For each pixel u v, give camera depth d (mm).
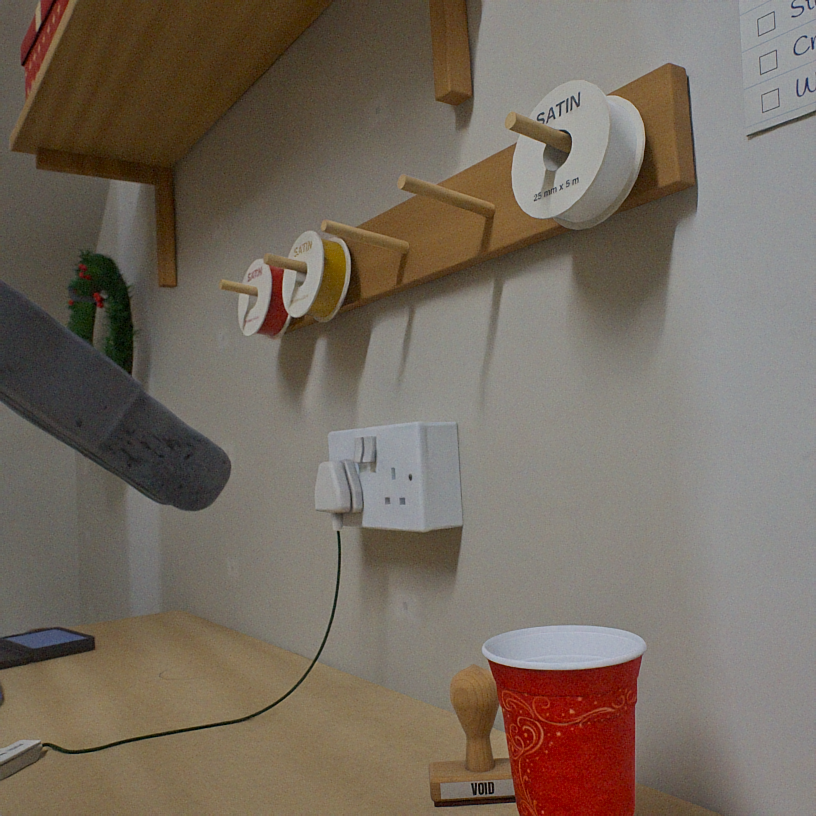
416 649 703
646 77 470
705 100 458
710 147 456
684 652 474
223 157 1058
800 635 416
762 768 434
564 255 551
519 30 586
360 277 738
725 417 450
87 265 1475
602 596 526
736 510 445
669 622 483
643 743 500
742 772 444
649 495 494
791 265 417
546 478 568
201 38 859
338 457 730
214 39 862
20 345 236
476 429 632
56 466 1777
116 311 1273
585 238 535
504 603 606
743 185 439
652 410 491
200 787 526
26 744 589
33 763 588
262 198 958
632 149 455
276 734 621
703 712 464
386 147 734
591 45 529
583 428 538
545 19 564
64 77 926
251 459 994
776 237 424
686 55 469
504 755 551
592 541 533
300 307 738
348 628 801
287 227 904
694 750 469
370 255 724
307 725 638
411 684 710
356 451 692
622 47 508
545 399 568
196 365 1151
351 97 785
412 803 483
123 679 812
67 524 1780
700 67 461
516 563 595
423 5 684
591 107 452
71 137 1091
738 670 445
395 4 719
